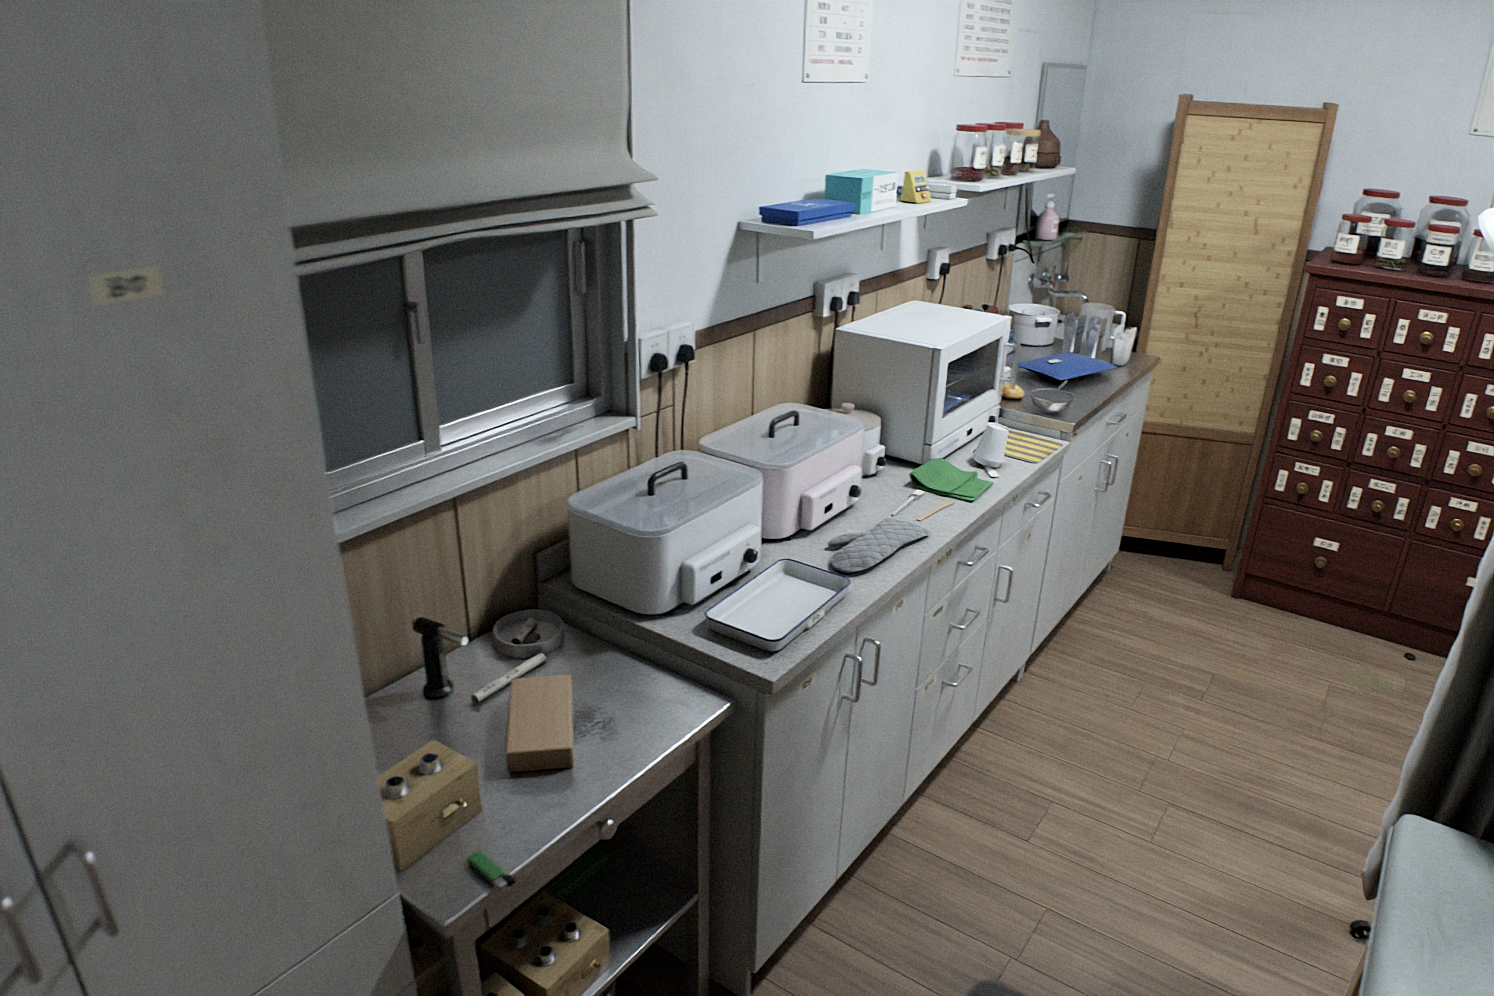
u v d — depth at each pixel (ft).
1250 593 11.671
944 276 9.959
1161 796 8.502
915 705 7.561
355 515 5.181
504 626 6.148
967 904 7.367
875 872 7.654
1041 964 6.863
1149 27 11.661
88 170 2.444
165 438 2.790
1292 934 7.101
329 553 3.348
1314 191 10.497
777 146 7.359
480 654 5.901
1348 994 5.585
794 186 7.674
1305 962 6.866
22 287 2.391
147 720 2.953
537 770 4.955
